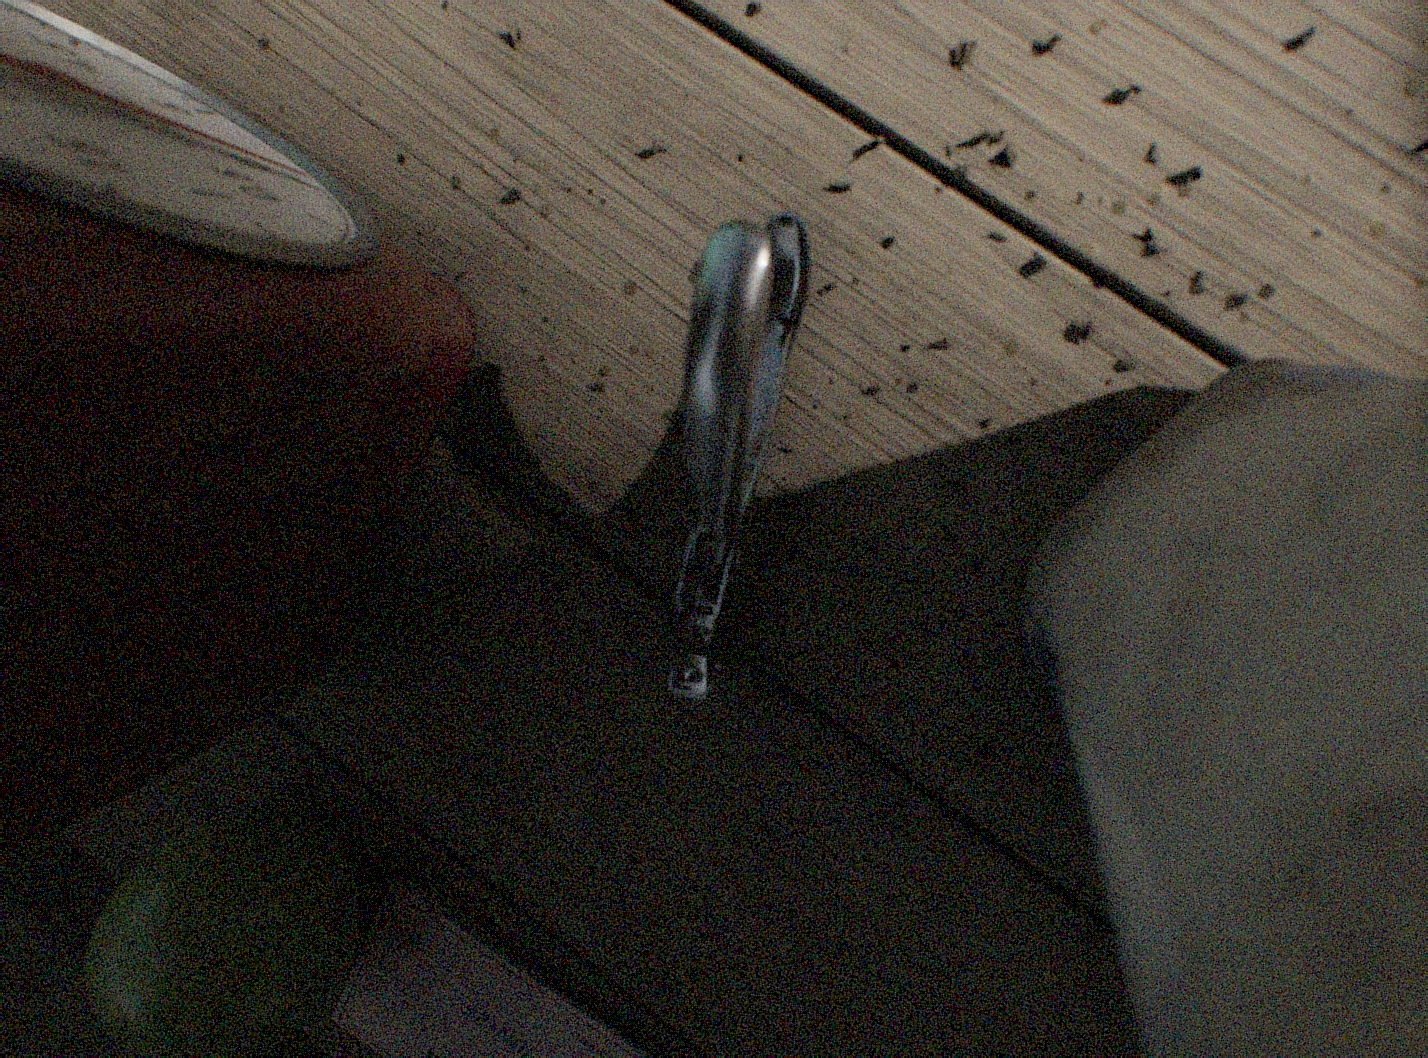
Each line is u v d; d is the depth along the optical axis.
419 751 0.276
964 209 0.186
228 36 0.229
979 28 0.177
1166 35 0.168
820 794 0.236
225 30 0.229
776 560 0.221
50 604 0.136
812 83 0.190
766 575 0.223
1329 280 0.170
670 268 0.209
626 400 0.222
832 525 0.214
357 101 0.223
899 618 0.216
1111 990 0.225
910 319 0.196
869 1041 0.253
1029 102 0.177
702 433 0.165
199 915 0.233
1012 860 0.225
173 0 0.231
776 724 0.234
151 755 0.196
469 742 0.269
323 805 0.296
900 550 0.211
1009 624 0.208
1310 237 0.169
